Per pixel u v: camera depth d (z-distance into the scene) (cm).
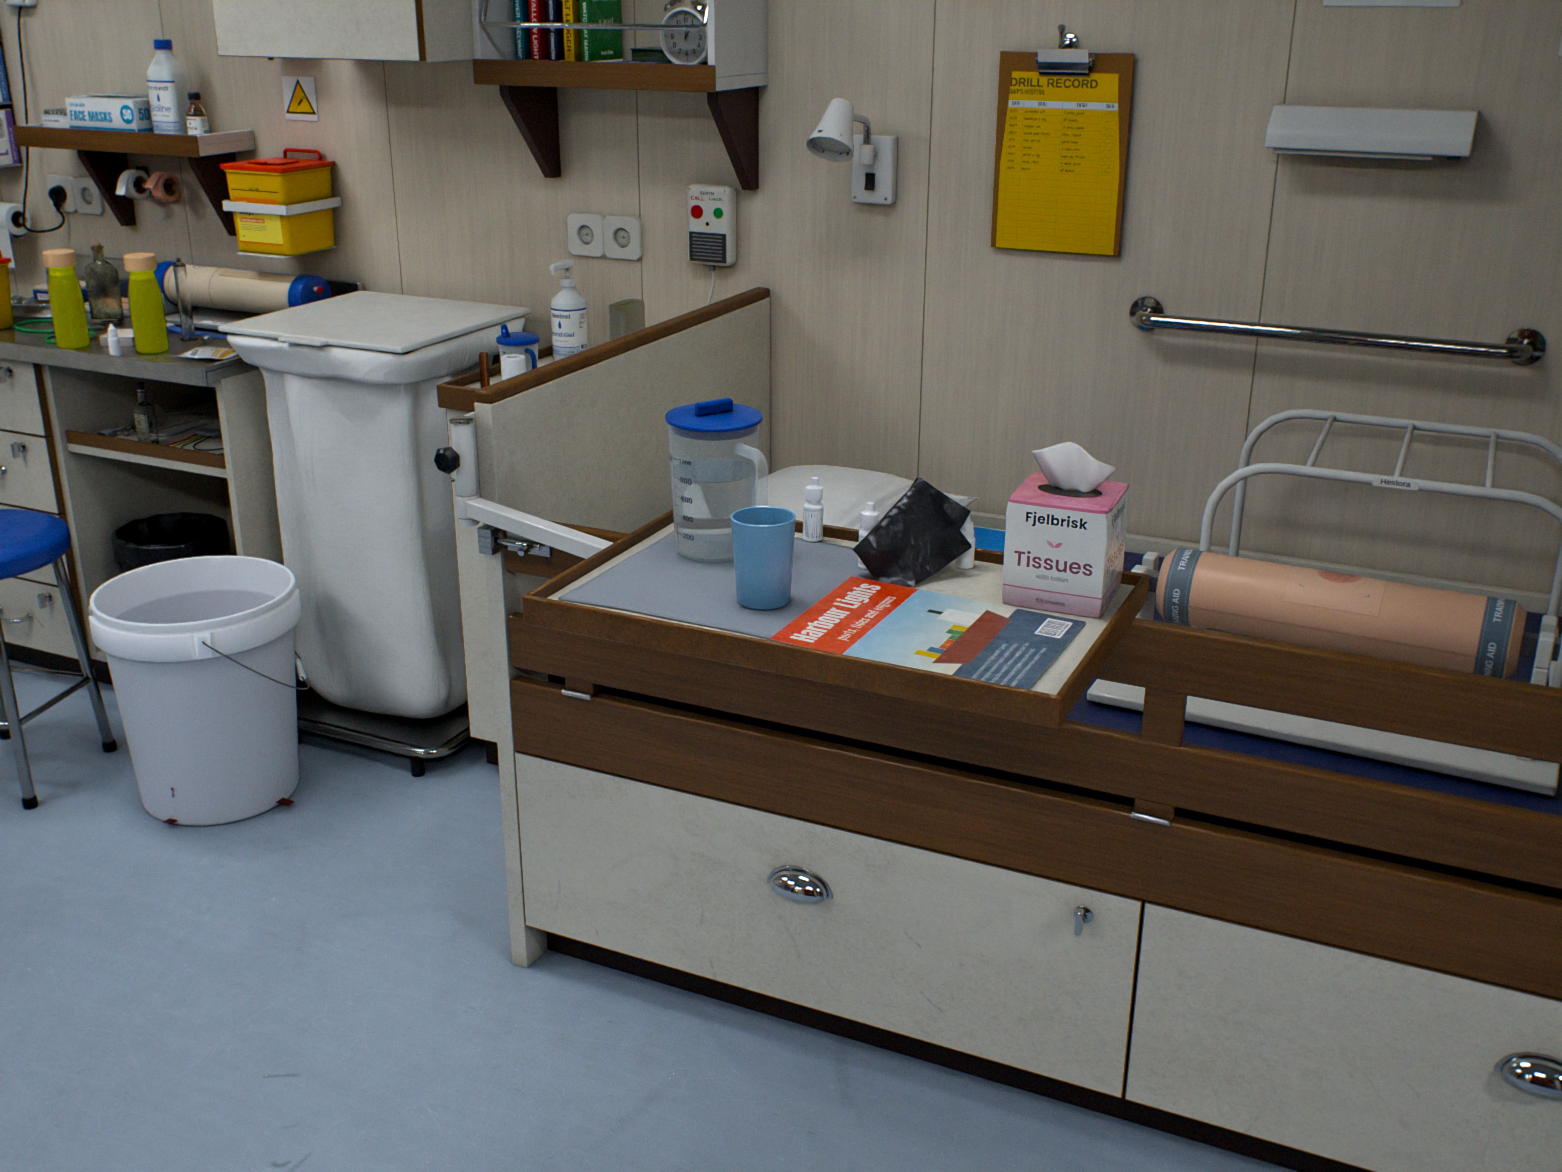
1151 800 197.8
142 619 308.6
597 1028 241.6
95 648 351.2
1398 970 190.7
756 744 221.4
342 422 300.5
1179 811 201.3
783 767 220.7
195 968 255.9
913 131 278.2
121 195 359.8
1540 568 256.6
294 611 297.6
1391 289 252.6
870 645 162.8
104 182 355.0
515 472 230.4
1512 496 212.5
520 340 288.4
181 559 311.7
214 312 352.3
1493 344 242.9
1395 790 183.9
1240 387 268.0
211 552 343.7
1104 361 276.8
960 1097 226.9
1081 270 273.3
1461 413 254.2
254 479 320.7
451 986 251.6
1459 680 176.4
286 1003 247.2
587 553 205.4
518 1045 237.6
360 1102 225.4
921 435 296.6
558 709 235.2
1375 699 181.2
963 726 206.0
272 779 302.8
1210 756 192.4
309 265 347.0
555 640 231.2
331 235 337.9
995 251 278.8
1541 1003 184.3
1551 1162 190.2
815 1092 227.8
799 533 197.9
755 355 297.8
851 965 226.9
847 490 256.7
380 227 335.3
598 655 228.6
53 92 363.1
